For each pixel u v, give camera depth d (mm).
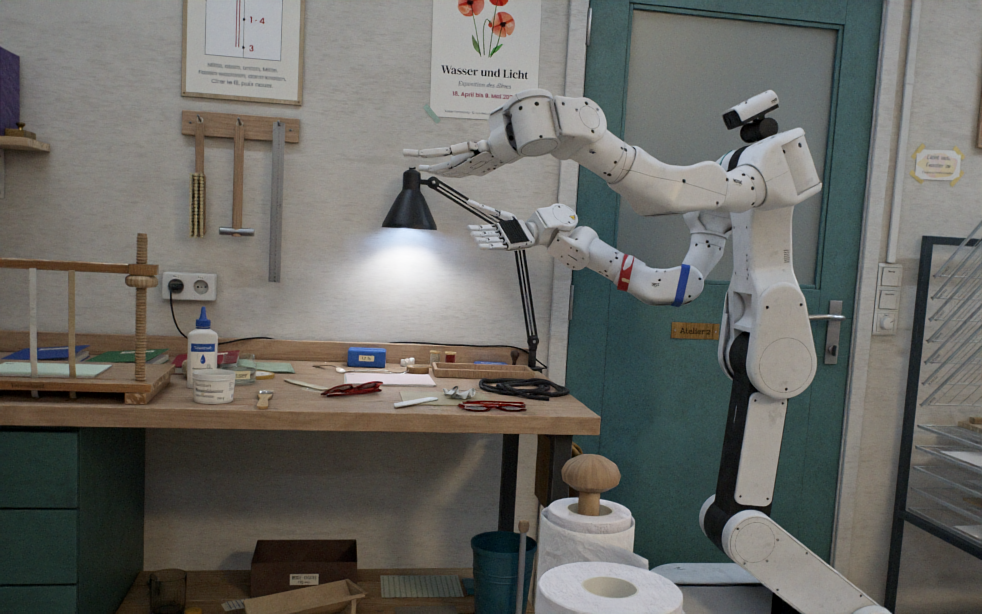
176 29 2349
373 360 2409
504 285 2574
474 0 2471
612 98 2574
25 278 2351
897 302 2783
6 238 2332
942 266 2696
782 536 2097
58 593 1784
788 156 1821
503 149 1594
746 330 2114
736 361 2147
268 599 2106
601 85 2564
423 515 2606
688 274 2262
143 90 2351
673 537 2755
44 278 2359
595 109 1600
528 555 2105
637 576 677
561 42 2527
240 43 2373
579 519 752
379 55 2445
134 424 1745
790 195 1791
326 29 2414
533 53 2514
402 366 2461
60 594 1785
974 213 2808
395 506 2589
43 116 2316
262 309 2464
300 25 2395
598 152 1617
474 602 2161
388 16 2438
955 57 2740
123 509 2162
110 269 1757
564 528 756
